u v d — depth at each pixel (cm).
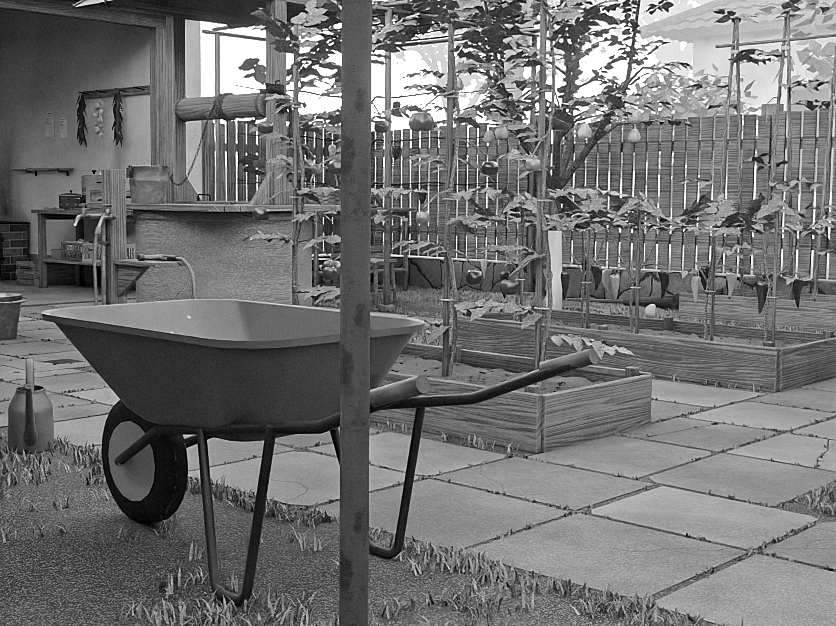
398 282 1115.7
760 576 270.8
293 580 265.5
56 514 317.8
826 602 253.8
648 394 446.1
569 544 294.1
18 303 688.1
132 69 1026.5
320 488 347.3
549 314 439.8
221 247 692.8
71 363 592.6
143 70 1015.5
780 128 848.9
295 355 244.3
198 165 1006.7
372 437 421.2
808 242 840.0
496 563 270.4
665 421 456.4
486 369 500.1
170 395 261.2
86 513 319.1
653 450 404.3
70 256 1026.1
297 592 257.6
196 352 245.7
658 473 371.7
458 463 381.7
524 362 487.8
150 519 304.8
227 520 313.6
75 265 1108.7
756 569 275.8
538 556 284.0
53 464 375.9
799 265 845.7
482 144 1036.4
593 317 675.3
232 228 692.9
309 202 989.5
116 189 598.1
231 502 331.9
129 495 308.1
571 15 428.7
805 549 291.7
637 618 243.7
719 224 563.8
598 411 421.9
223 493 341.8
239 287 697.3
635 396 439.4
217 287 694.8
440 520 314.9
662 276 619.3
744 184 870.5
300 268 726.0
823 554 287.7
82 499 333.6
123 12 957.2
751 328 609.4
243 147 1034.9
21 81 1154.2
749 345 535.8
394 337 264.6
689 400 504.2
